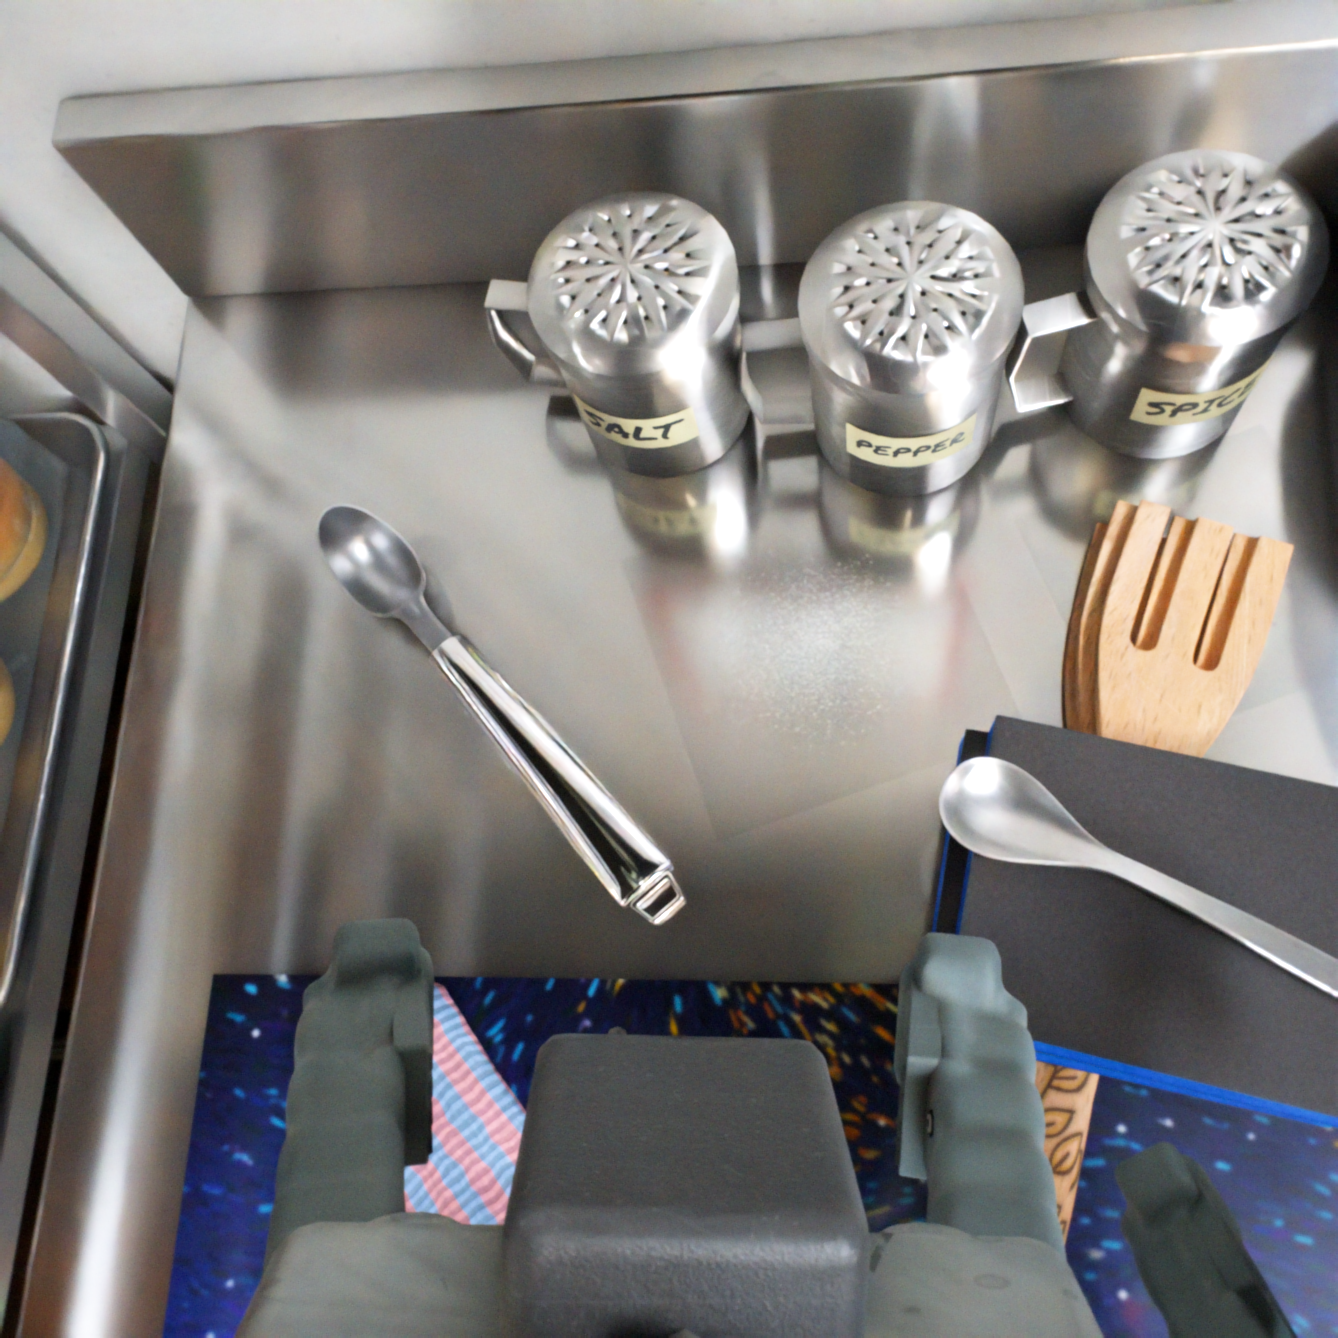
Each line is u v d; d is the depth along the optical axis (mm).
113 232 569
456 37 455
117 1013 479
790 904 457
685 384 449
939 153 470
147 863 495
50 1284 453
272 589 523
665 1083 130
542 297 440
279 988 470
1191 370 425
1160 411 451
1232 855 384
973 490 494
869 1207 421
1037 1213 170
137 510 698
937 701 471
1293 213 408
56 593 692
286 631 517
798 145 467
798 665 483
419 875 479
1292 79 432
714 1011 446
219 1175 452
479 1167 425
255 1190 449
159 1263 450
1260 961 371
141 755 509
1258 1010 365
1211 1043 362
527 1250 108
